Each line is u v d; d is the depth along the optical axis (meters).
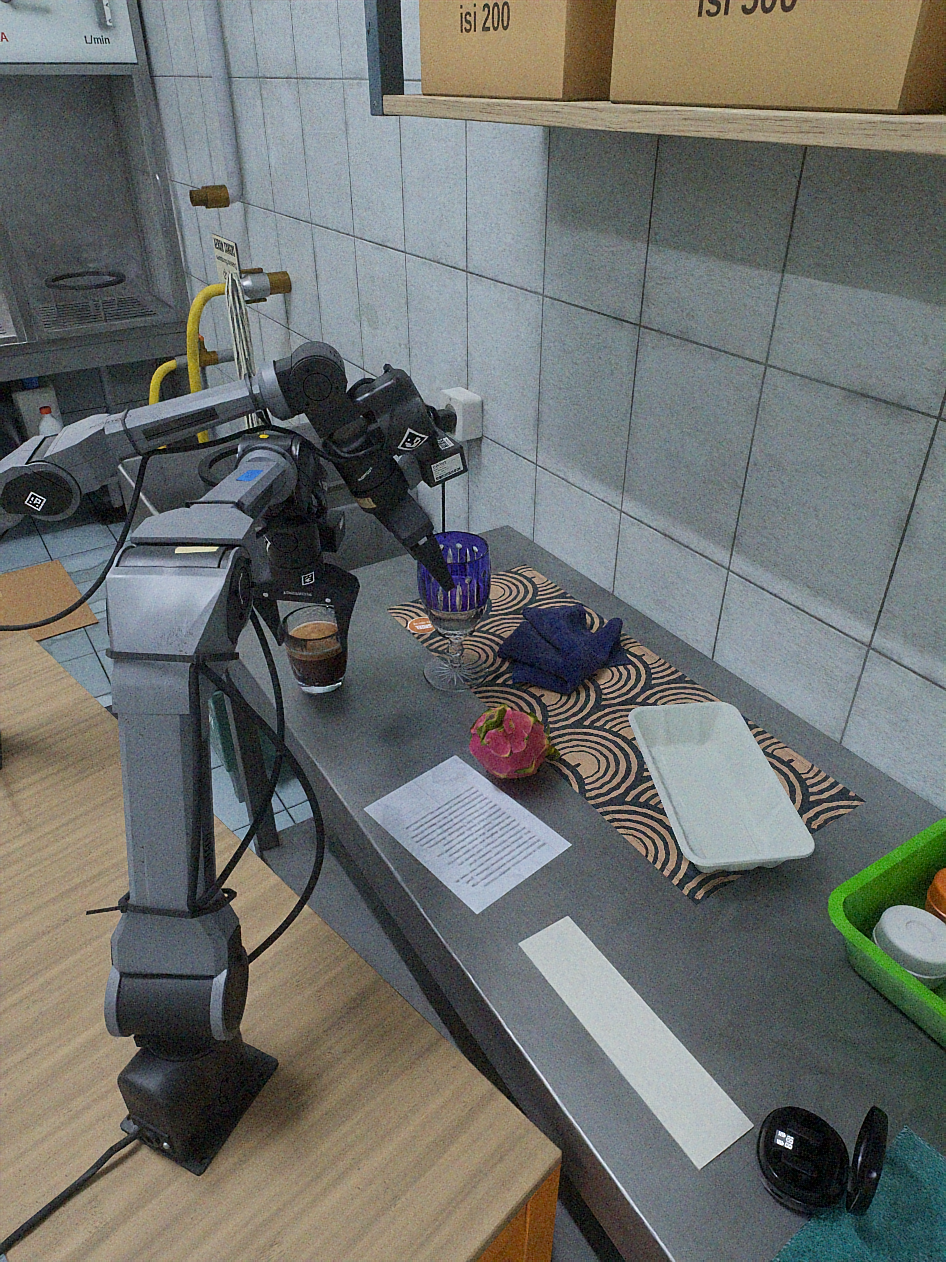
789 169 0.826
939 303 0.744
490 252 1.272
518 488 1.399
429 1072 0.685
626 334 1.081
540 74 0.764
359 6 1.373
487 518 1.512
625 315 1.073
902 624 0.869
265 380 0.799
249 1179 0.619
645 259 1.017
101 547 2.720
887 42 0.515
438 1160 0.629
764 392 0.928
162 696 0.547
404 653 1.133
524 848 0.849
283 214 1.867
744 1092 0.646
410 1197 0.609
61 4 2.140
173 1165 0.627
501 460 1.417
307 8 1.515
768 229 0.865
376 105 0.964
